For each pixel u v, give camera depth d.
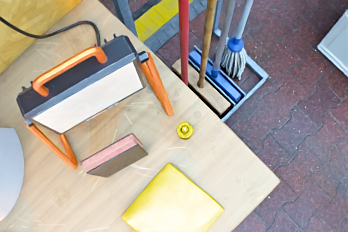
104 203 0.622
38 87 0.402
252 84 1.574
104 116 0.661
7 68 0.697
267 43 1.619
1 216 0.602
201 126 0.647
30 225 0.617
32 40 0.697
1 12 0.561
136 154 0.568
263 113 1.540
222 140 0.639
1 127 0.666
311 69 1.578
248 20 1.653
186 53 0.948
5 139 0.612
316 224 1.408
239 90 1.508
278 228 1.416
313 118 1.522
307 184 1.453
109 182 0.630
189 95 0.662
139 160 0.638
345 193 1.431
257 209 1.441
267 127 1.524
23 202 0.628
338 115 1.519
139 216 0.584
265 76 1.548
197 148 0.638
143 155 0.615
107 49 0.443
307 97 1.547
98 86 0.460
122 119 0.657
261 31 1.635
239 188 0.616
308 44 1.609
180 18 0.754
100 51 0.411
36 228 0.615
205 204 0.607
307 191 1.446
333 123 1.511
